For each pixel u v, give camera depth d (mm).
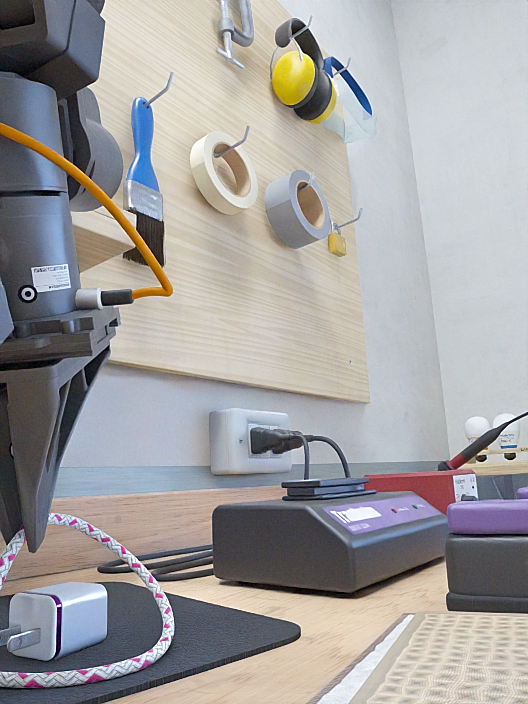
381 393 1137
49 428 222
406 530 422
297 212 808
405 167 1518
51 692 200
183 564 497
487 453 1191
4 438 239
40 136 232
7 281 231
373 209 1279
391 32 1666
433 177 1540
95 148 288
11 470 241
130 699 199
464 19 1548
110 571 485
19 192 235
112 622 304
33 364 227
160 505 603
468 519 303
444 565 453
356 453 1010
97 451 575
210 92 792
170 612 263
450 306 1452
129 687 204
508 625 248
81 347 223
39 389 218
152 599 362
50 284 241
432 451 1303
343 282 1016
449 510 311
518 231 1365
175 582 436
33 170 230
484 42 1498
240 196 741
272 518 396
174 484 649
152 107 687
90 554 524
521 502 292
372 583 369
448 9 1587
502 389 1333
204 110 773
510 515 292
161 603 268
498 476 1307
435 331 1466
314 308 916
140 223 598
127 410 616
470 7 1541
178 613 321
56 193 245
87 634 254
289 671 224
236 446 685
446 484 722
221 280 736
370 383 1105
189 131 738
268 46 955
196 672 225
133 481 603
